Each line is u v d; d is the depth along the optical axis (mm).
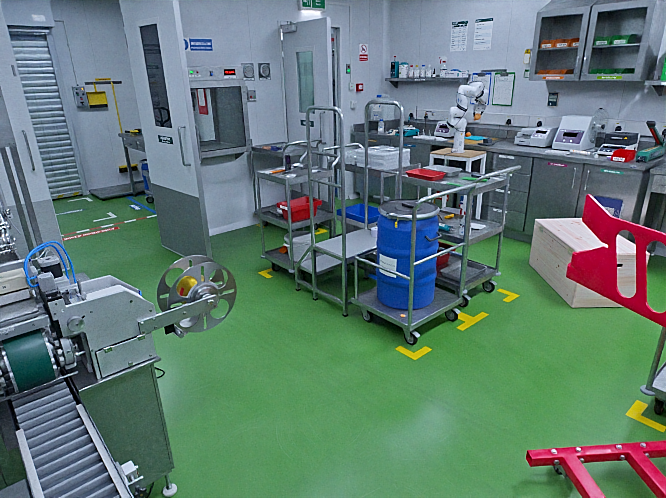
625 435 2116
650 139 3947
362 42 5578
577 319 3087
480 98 4349
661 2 3493
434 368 2622
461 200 4858
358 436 2150
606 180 3713
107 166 6837
